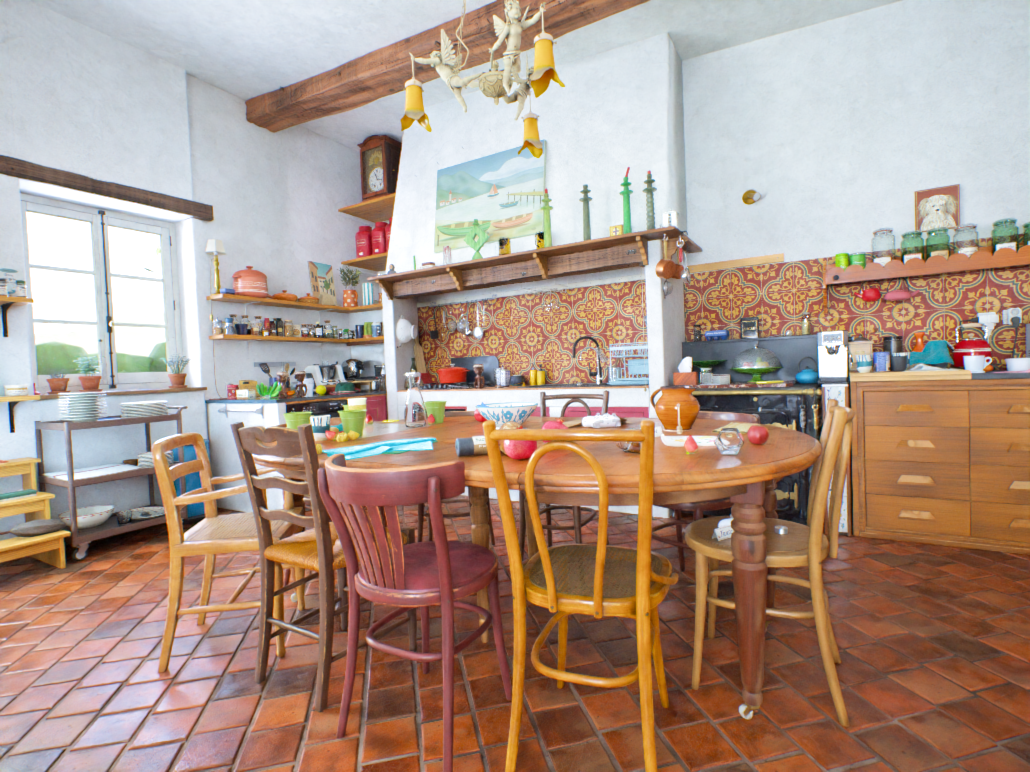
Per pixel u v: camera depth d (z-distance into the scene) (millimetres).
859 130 3341
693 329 3911
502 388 4159
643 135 3549
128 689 1764
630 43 3660
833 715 1495
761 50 3601
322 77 4063
